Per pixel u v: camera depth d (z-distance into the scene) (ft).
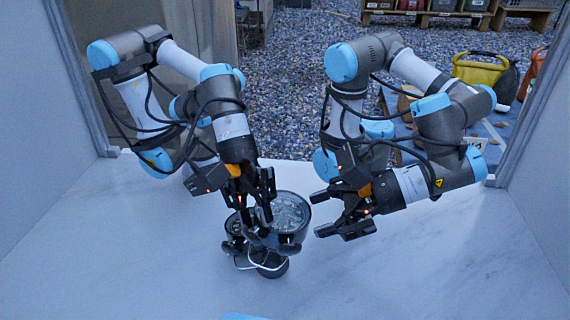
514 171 3.187
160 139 2.649
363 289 2.432
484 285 2.468
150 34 2.626
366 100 9.853
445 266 2.594
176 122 2.344
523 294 2.414
